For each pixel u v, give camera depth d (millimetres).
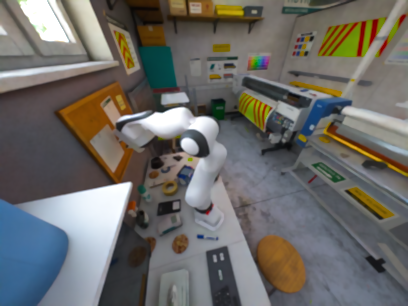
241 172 2395
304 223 1670
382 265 1255
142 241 558
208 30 3071
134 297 433
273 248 966
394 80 2010
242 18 2791
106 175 678
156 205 965
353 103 2533
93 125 629
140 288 479
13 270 146
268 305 575
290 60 3726
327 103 1464
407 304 1127
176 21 2846
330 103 1456
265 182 2202
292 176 2295
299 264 891
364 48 2262
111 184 706
